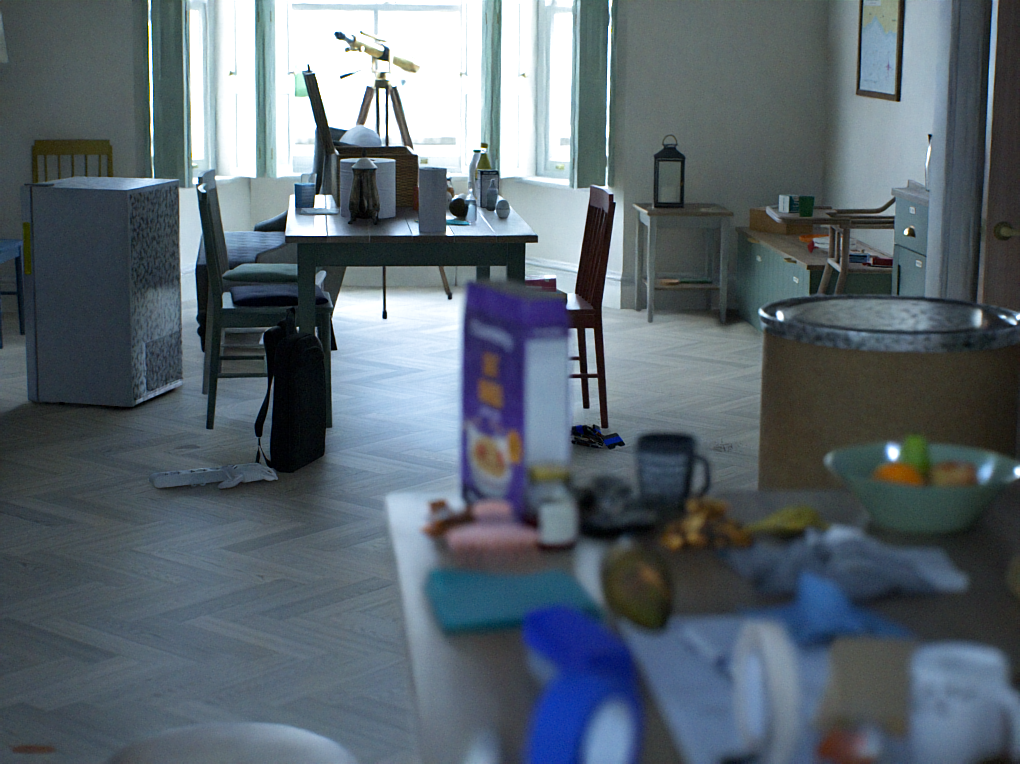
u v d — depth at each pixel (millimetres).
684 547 2356
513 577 2217
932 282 5417
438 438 7181
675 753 1724
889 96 8998
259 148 10575
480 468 2534
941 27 5315
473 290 2521
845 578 2176
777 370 4201
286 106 10699
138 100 9912
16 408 7622
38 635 4892
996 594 2204
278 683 4570
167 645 4830
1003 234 5046
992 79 4997
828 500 2621
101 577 5394
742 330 9669
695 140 10196
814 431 4120
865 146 9481
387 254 7036
